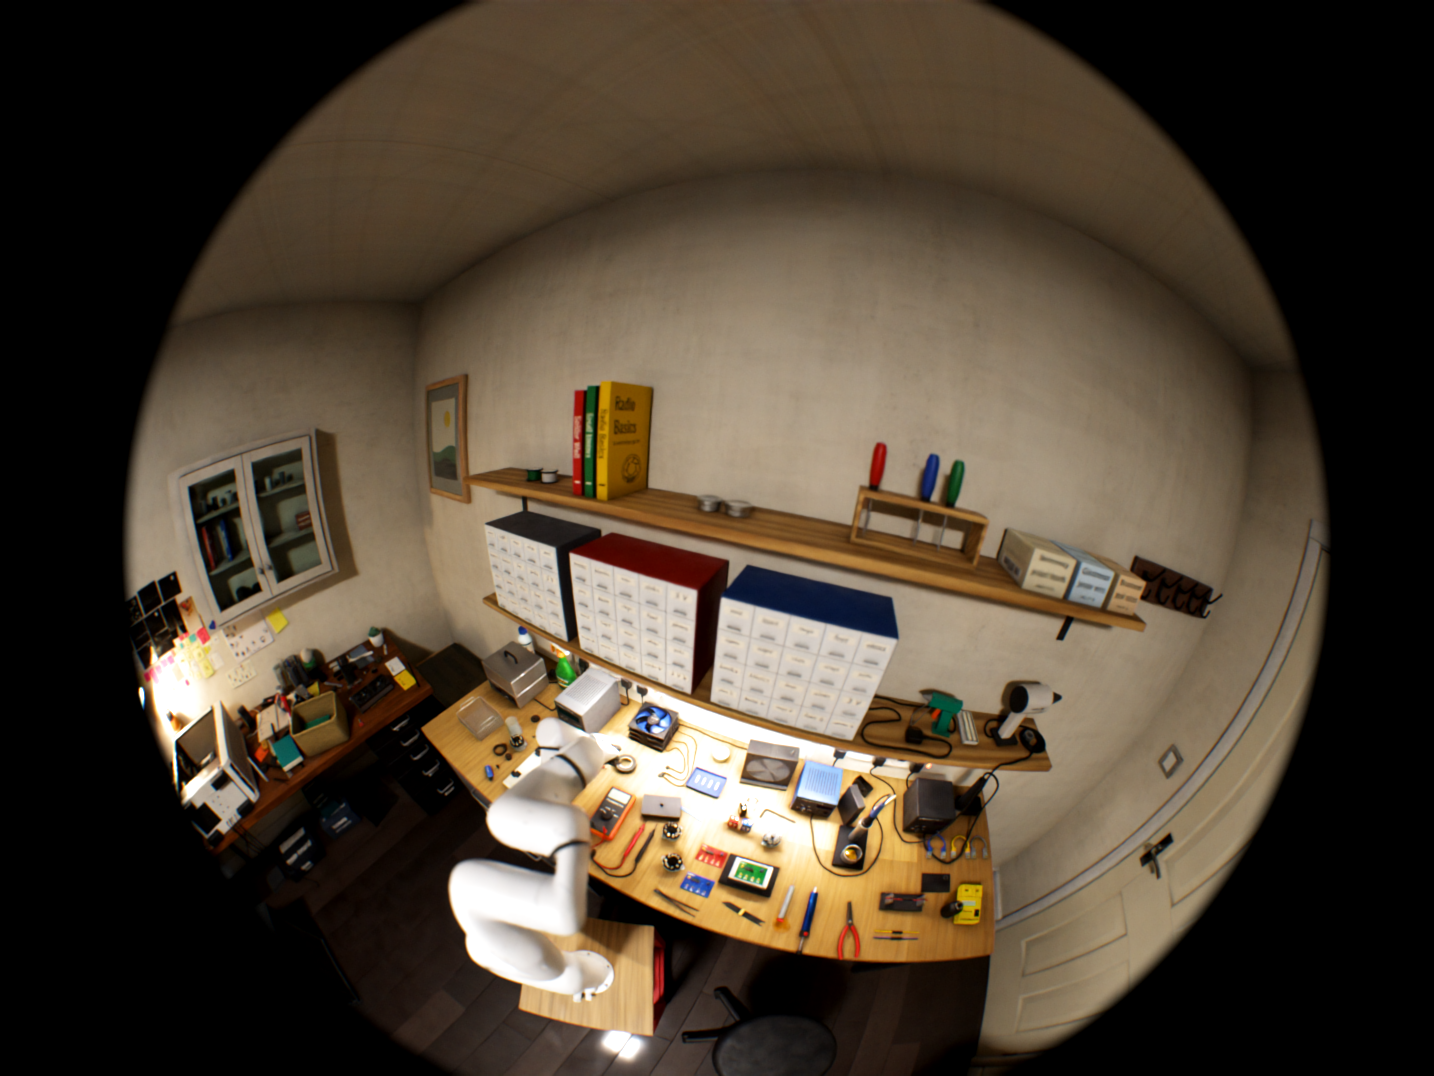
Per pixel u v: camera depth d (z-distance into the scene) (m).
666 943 0.725
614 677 1.058
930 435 0.577
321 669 0.746
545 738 0.574
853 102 0.212
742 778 0.847
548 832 0.289
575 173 0.447
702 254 0.602
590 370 0.788
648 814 0.696
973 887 0.415
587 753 0.521
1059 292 0.354
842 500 0.680
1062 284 0.342
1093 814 0.493
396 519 1.256
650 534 0.870
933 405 0.557
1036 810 0.685
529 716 0.943
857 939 0.373
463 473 1.084
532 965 0.147
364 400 0.918
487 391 0.950
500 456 1.005
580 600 0.784
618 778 0.805
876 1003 0.374
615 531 0.909
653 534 0.867
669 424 0.761
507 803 0.305
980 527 0.497
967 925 0.325
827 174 0.440
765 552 0.775
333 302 0.543
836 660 0.593
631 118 0.288
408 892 0.491
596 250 0.671
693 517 0.625
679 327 0.679
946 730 0.633
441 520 1.308
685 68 0.166
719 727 1.012
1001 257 0.385
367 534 1.095
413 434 1.248
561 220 0.664
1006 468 0.533
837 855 0.606
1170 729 0.326
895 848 0.609
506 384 0.908
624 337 0.729
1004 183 0.264
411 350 1.069
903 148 0.297
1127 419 0.367
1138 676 0.458
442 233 0.522
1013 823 0.735
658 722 0.954
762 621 0.622
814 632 0.592
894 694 0.766
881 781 0.835
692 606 0.667
